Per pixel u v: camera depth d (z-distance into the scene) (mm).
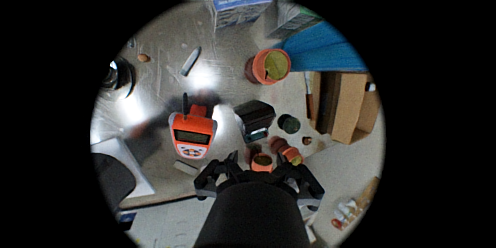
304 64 277
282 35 300
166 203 1667
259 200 62
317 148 578
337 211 836
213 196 115
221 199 74
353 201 674
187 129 244
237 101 370
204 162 450
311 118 455
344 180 778
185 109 204
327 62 212
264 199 63
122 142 335
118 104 281
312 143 548
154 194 471
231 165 141
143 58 238
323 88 417
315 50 215
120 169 337
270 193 68
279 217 53
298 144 526
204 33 260
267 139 468
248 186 75
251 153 483
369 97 412
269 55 254
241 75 335
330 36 168
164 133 361
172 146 388
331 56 193
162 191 473
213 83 328
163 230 1225
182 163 424
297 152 442
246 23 268
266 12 261
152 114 324
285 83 376
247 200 63
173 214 1428
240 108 383
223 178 514
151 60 258
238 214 55
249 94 368
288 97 403
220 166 161
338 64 195
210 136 273
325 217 1053
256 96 376
